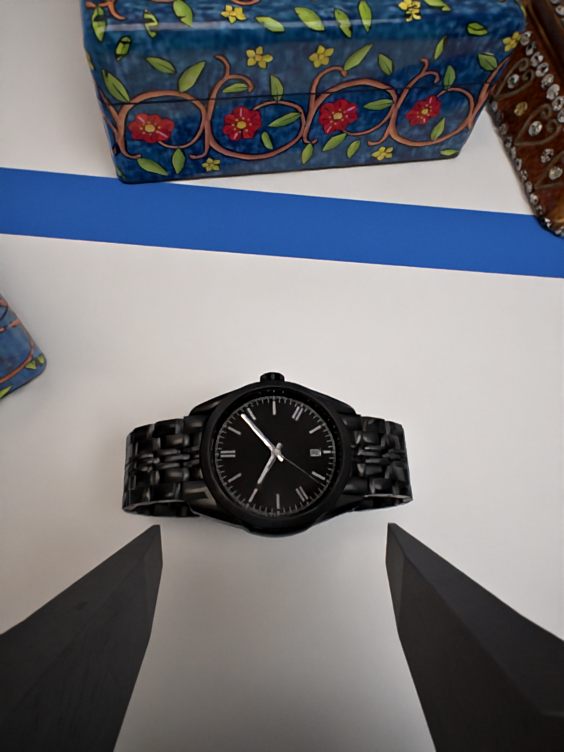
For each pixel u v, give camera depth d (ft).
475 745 0.268
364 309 0.717
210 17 0.580
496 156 0.840
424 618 0.320
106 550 0.578
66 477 0.601
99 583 0.311
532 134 0.800
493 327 0.727
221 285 0.709
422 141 0.779
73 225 0.719
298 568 0.590
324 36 0.606
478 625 0.272
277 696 0.544
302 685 0.550
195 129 0.684
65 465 0.606
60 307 0.675
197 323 0.685
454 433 0.665
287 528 0.450
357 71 0.652
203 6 0.583
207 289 0.705
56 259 0.699
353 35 0.612
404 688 0.558
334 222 0.763
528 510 0.639
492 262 0.765
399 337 0.707
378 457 0.500
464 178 0.817
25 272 0.688
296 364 0.678
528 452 0.666
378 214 0.776
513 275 0.761
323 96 0.675
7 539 0.572
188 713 0.531
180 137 0.691
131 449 0.505
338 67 0.642
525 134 0.813
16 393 0.630
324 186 0.786
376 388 0.677
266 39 0.596
